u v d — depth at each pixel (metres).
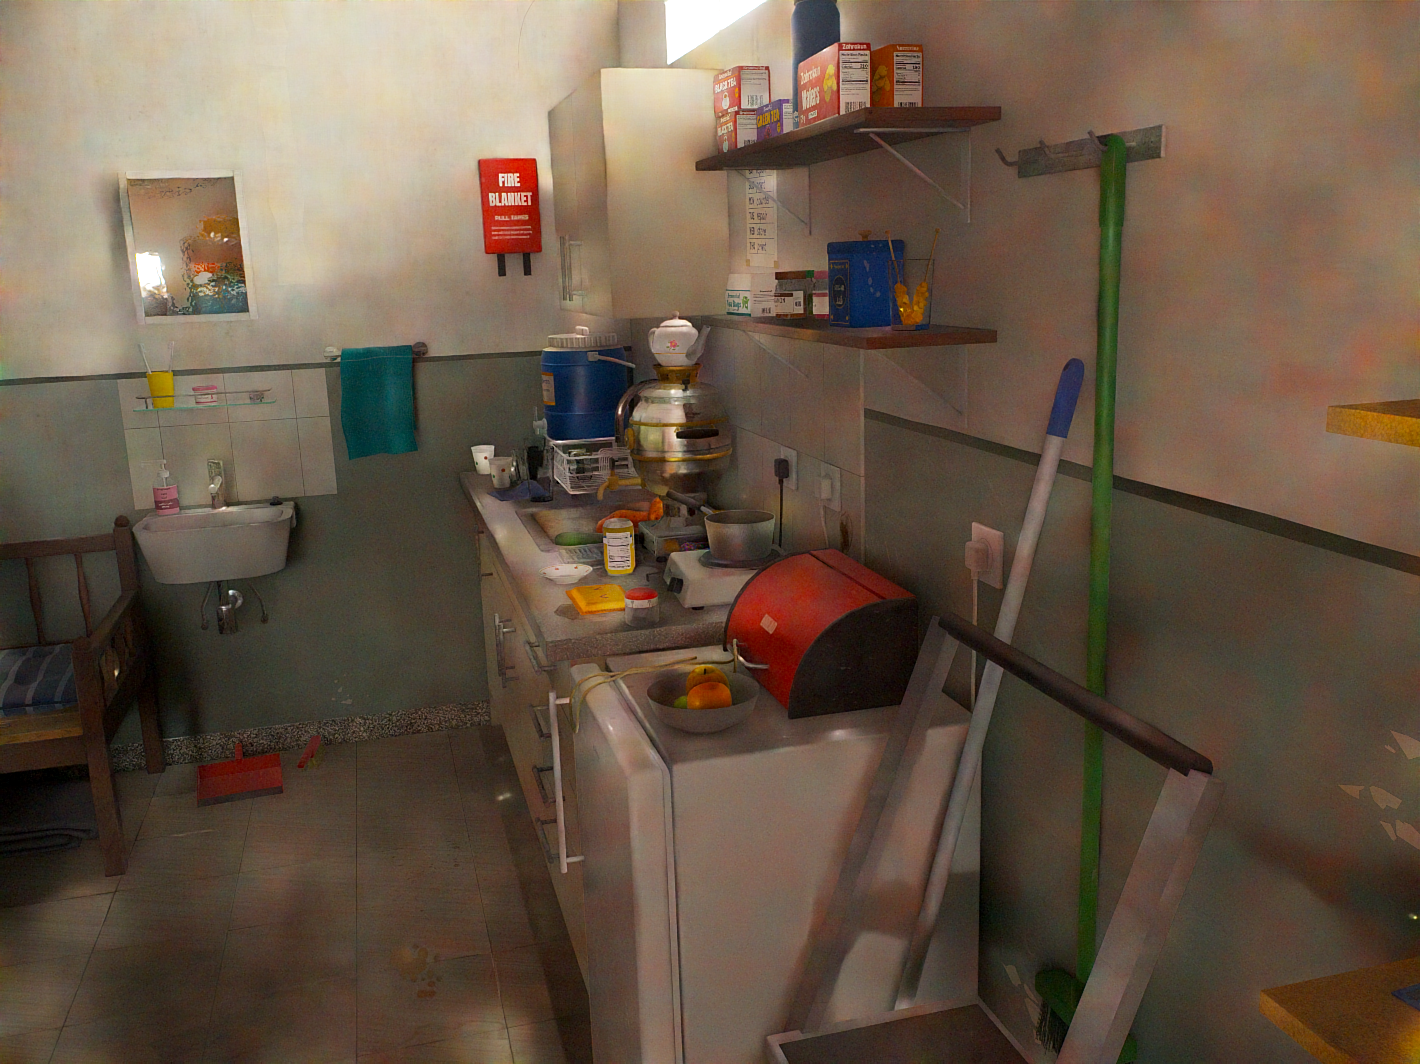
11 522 3.700
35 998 2.700
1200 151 1.292
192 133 3.614
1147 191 1.383
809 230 2.402
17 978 2.780
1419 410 0.796
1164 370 1.383
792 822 1.773
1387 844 1.131
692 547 2.645
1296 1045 1.275
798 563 2.130
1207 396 1.317
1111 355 1.420
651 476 2.697
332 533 3.955
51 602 3.775
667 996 1.778
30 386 3.638
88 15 3.484
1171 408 1.377
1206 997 1.414
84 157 3.554
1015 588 1.572
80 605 3.799
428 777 3.796
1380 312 1.083
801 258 2.475
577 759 2.164
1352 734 1.160
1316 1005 0.905
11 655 3.536
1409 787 1.100
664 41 3.348
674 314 2.690
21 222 3.545
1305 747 1.222
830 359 2.350
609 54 3.879
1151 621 1.450
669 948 1.766
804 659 1.837
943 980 1.900
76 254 3.599
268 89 3.643
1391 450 1.085
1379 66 1.060
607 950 2.026
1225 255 1.269
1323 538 1.173
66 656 3.513
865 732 1.793
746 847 1.762
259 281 3.745
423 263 3.860
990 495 1.803
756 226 2.725
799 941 1.817
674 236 2.898
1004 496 1.763
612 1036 2.061
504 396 4.011
